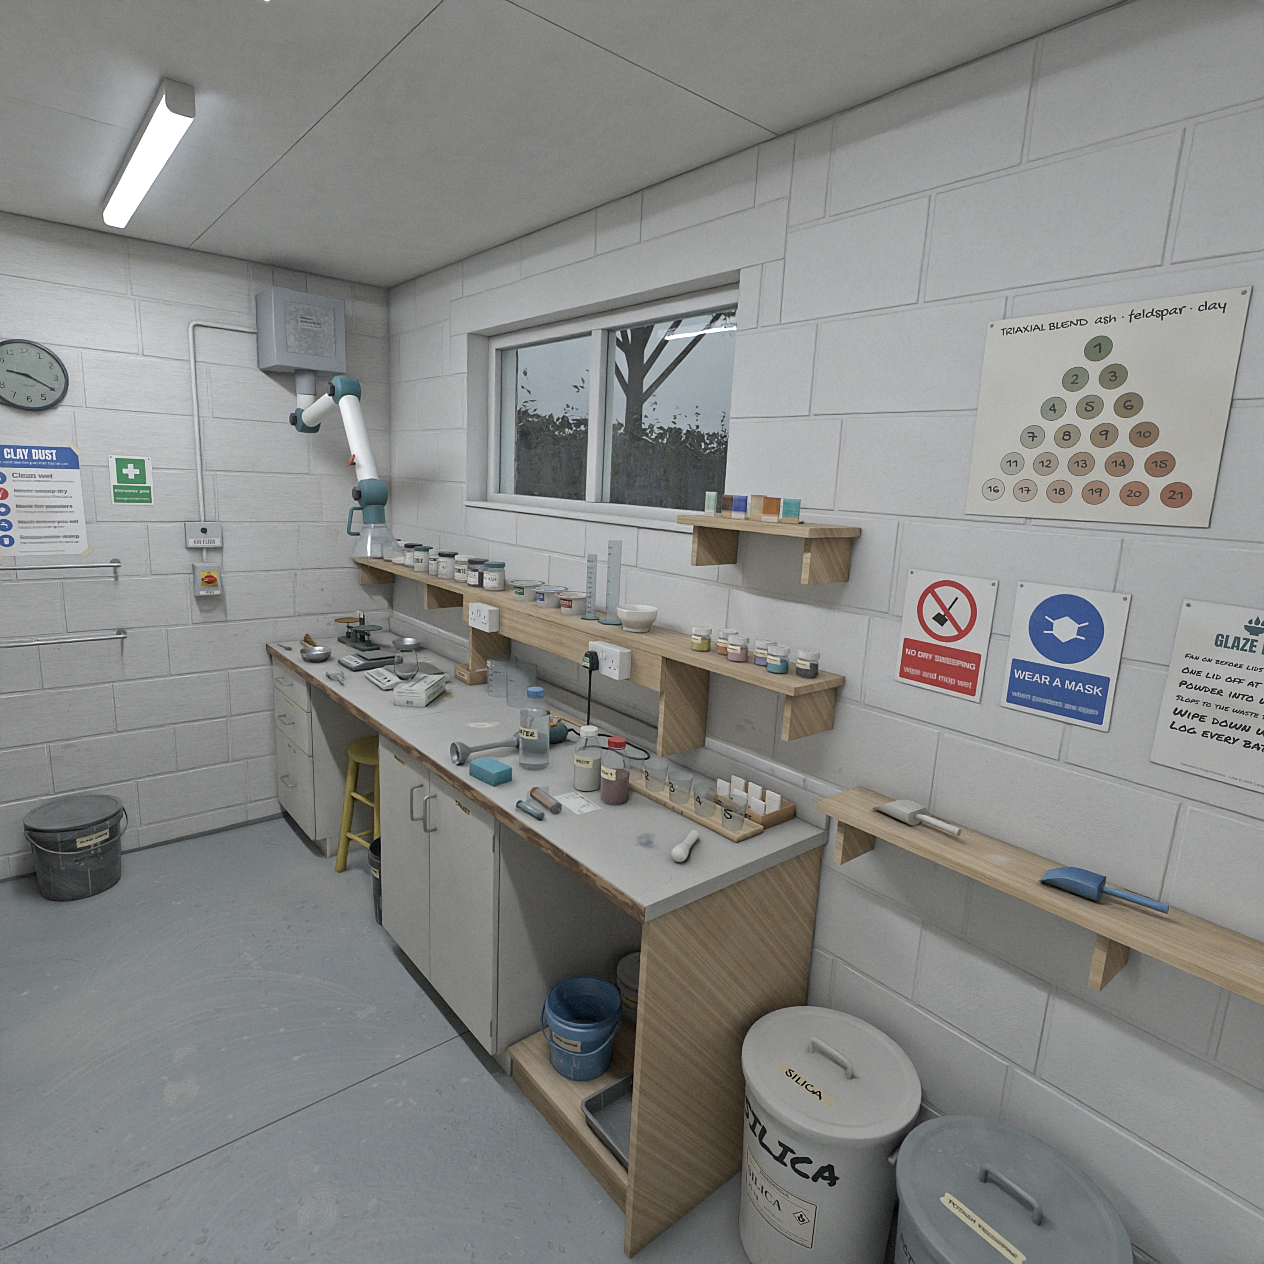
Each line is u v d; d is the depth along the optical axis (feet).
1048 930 5.041
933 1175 4.753
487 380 10.552
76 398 9.801
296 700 11.023
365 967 8.864
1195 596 4.255
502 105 5.820
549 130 6.206
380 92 5.709
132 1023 7.819
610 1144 6.116
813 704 5.975
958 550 5.278
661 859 5.688
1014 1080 5.311
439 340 10.851
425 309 11.098
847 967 6.336
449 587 9.863
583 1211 6.053
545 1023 7.520
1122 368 4.416
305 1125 6.715
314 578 12.117
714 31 4.736
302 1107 6.901
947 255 5.153
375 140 6.557
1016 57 4.712
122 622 10.571
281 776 11.658
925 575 5.470
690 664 6.506
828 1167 5.114
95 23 4.974
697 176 6.817
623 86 5.451
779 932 6.187
